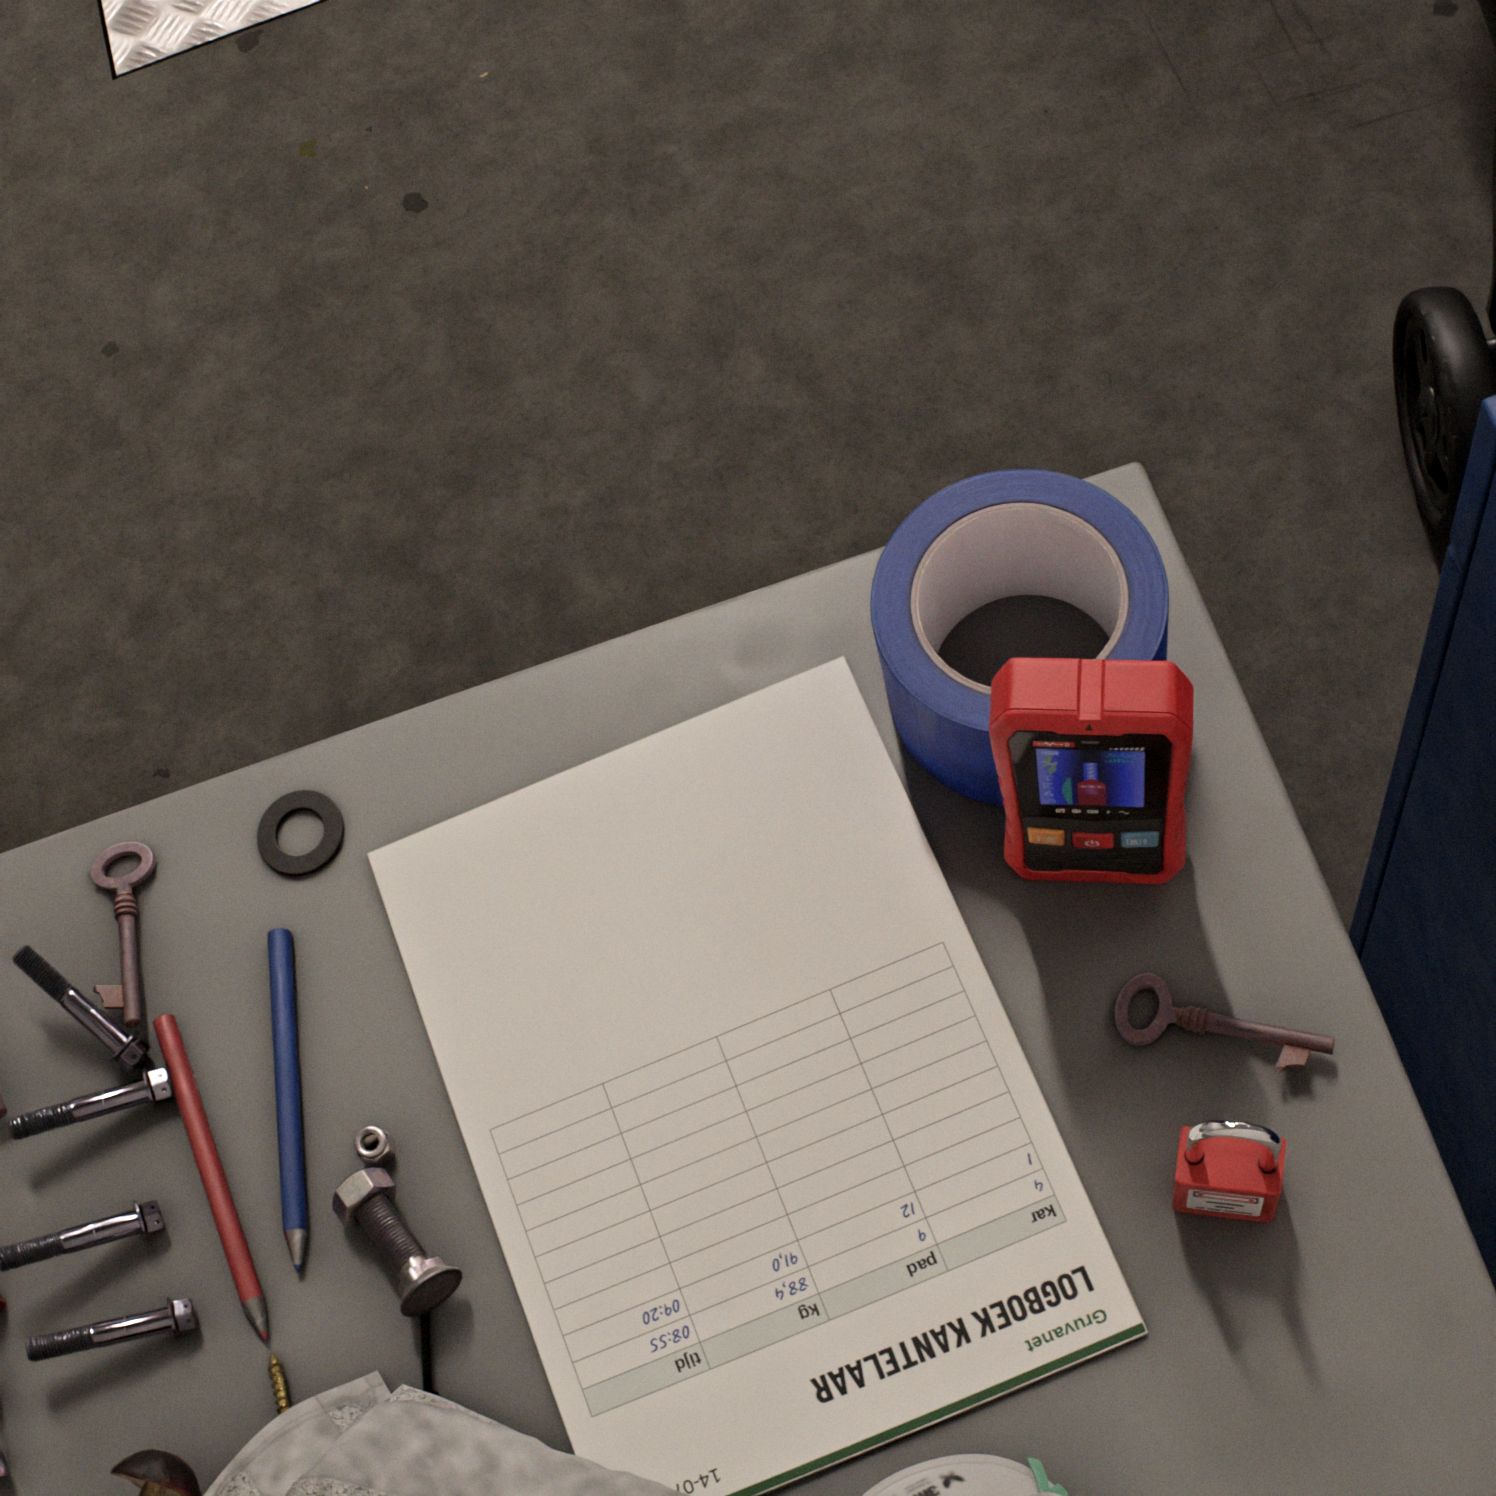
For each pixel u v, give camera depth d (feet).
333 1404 2.841
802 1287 2.859
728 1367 2.833
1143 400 6.665
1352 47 7.051
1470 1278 2.751
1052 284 6.861
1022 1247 2.838
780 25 7.395
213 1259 2.991
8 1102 3.118
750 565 6.641
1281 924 2.958
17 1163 3.082
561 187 7.263
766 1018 3.000
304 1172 3.020
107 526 7.021
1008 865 3.043
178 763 6.665
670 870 3.098
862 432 6.757
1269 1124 2.862
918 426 6.738
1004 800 2.819
